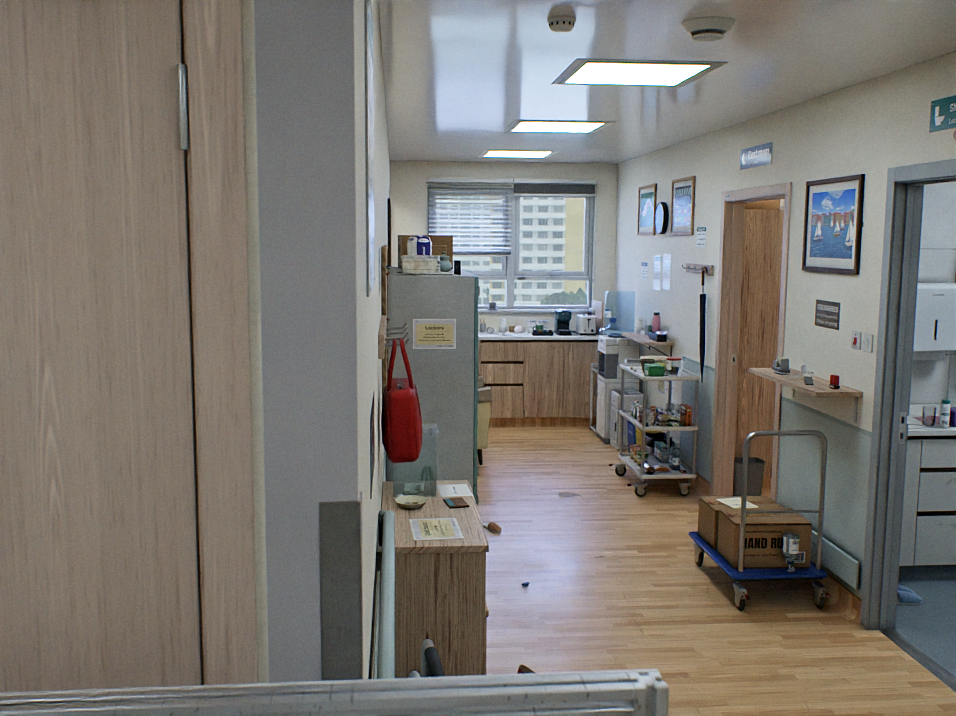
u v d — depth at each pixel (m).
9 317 1.174
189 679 1.252
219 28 1.140
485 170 9.511
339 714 1.057
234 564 1.225
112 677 1.243
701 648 4.315
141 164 1.164
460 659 2.796
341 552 1.244
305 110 1.171
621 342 8.504
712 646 4.337
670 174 7.768
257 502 1.229
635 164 8.894
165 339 1.193
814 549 5.051
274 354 1.207
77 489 1.208
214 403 1.196
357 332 1.236
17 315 1.175
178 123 1.161
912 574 5.208
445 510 3.100
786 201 5.442
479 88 4.839
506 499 6.761
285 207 1.184
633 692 1.077
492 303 9.638
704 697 3.853
